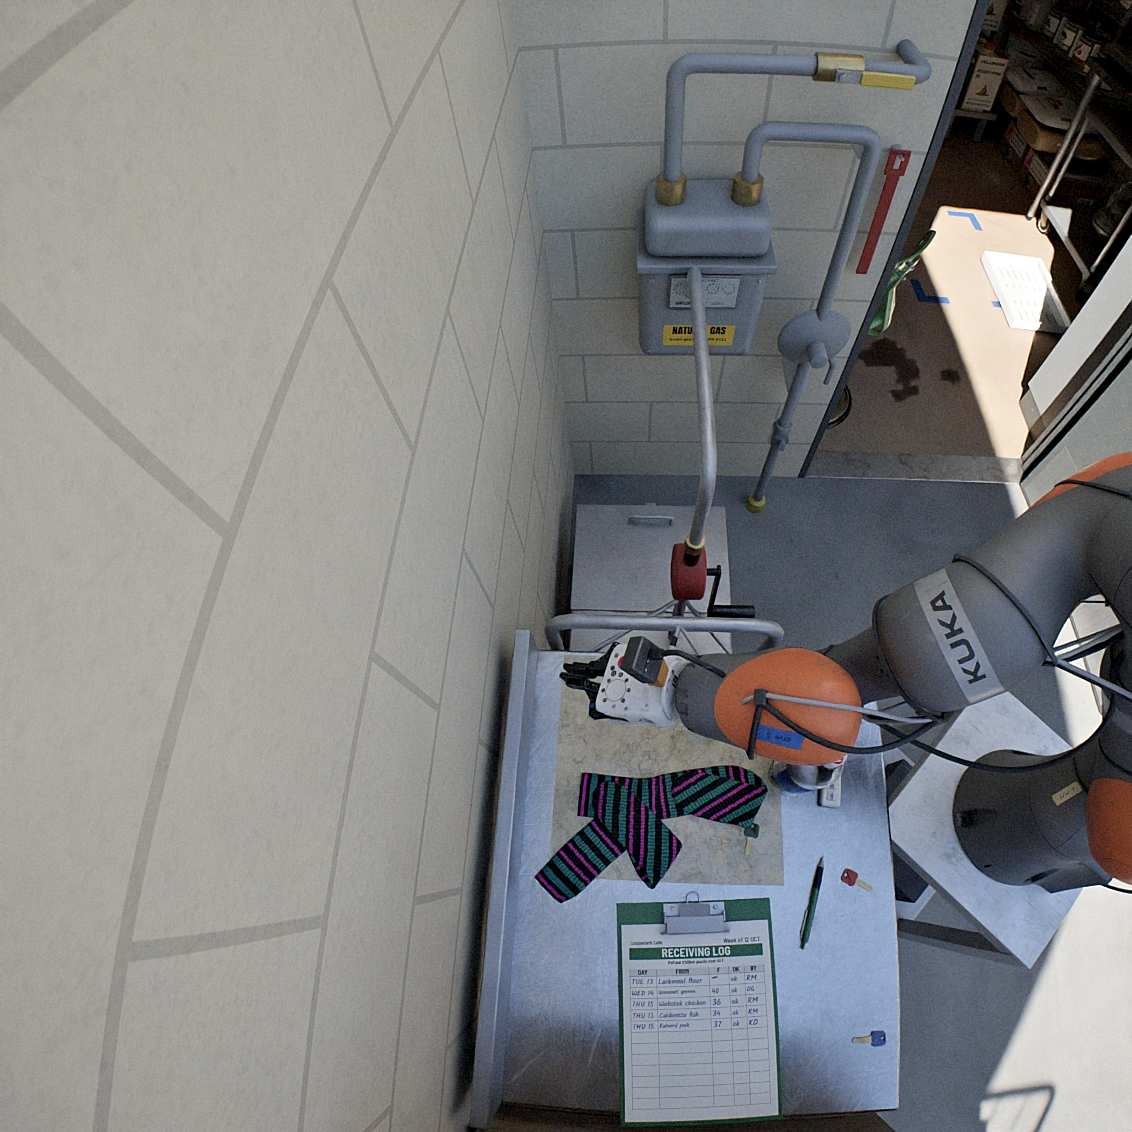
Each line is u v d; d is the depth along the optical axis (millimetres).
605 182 1225
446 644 689
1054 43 2428
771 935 806
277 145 314
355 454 446
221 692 294
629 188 1234
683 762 933
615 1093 732
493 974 736
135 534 235
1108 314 1655
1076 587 500
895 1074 698
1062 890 837
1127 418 1491
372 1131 440
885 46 902
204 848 274
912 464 2137
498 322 916
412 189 531
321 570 399
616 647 803
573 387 1827
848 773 899
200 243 261
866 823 863
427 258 584
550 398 1540
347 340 424
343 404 423
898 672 558
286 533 355
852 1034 733
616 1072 745
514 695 905
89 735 209
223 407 290
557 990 803
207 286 270
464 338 731
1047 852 765
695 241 1116
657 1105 716
